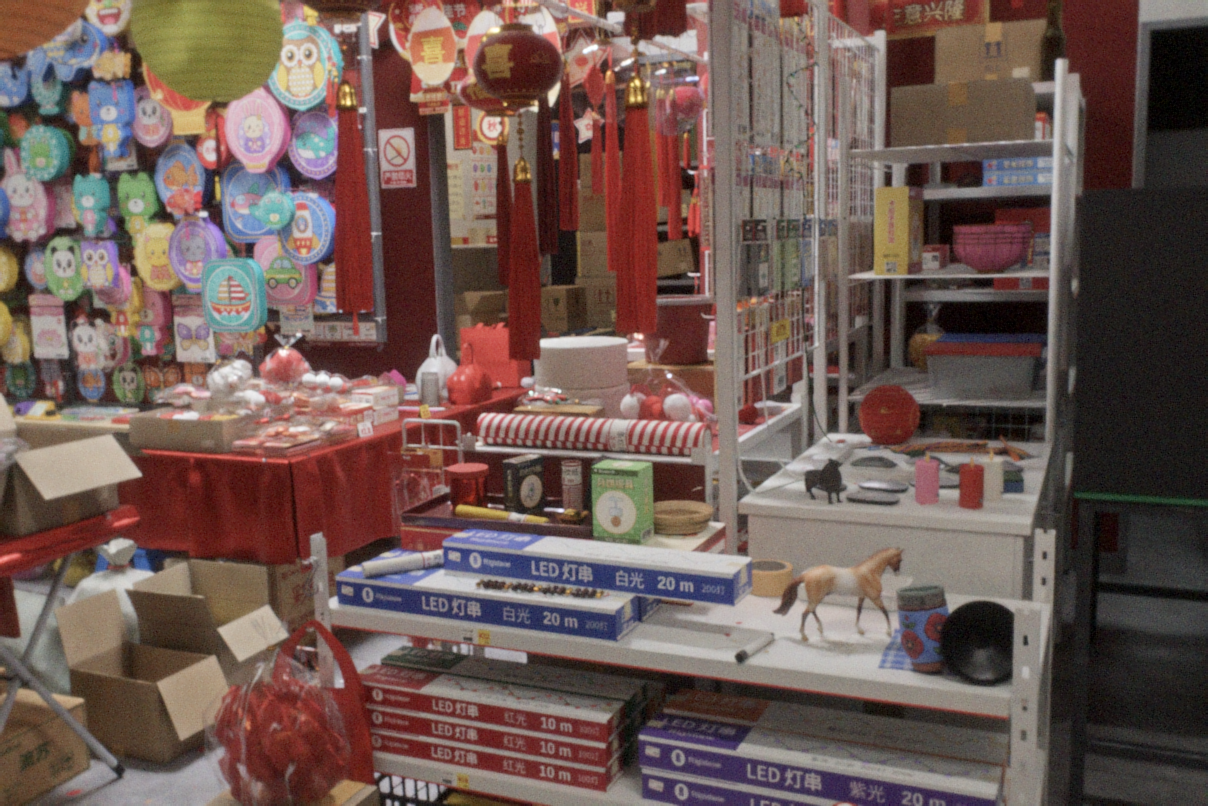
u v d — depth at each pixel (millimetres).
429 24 4623
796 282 2664
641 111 1583
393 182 5699
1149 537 5109
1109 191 2456
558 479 2592
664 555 2097
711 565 2026
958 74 3873
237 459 3626
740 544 3052
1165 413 2474
